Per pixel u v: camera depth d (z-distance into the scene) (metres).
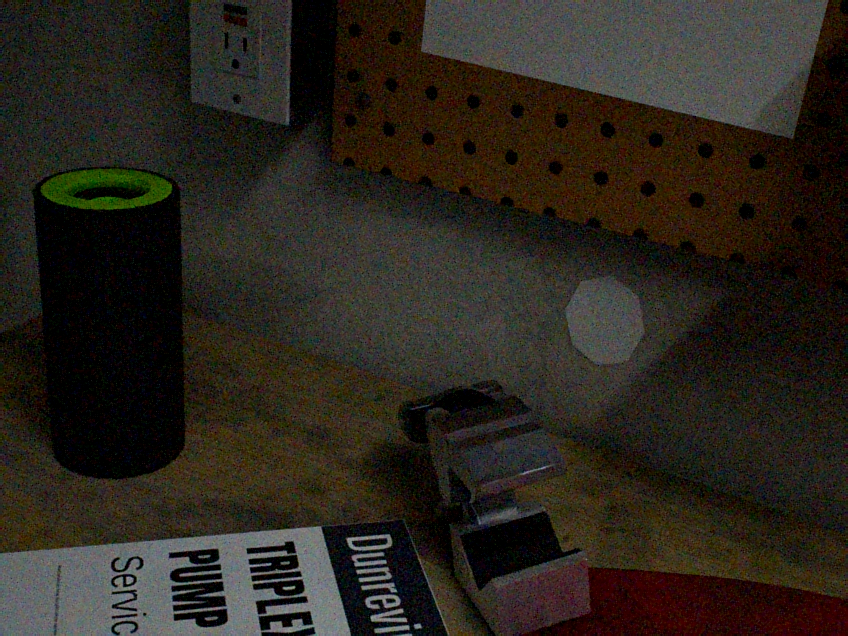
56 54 0.771
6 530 0.550
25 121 0.808
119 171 0.584
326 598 0.513
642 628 0.512
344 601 0.512
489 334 0.677
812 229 0.538
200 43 0.649
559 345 0.656
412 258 0.686
